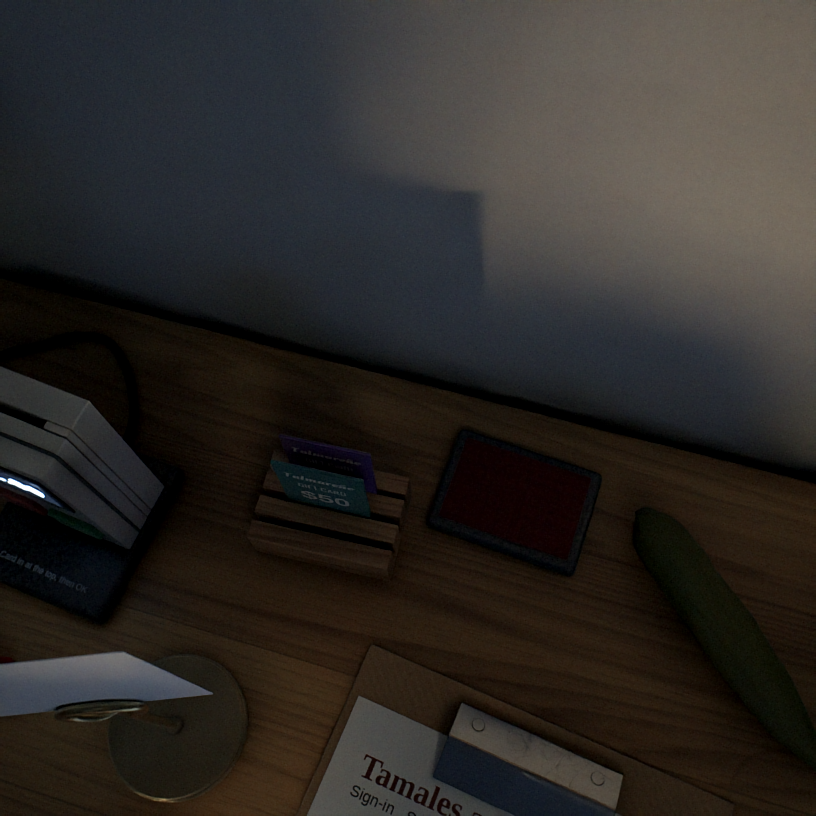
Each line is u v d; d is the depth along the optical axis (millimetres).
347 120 414
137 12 390
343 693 527
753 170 369
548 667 531
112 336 636
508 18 335
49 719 525
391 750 508
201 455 595
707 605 509
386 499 543
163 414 608
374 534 534
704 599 510
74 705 383
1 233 632
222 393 614
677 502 573
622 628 540
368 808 495
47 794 507
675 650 533
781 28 305
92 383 620
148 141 476
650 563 528
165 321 640
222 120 441
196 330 636
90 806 504
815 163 356
